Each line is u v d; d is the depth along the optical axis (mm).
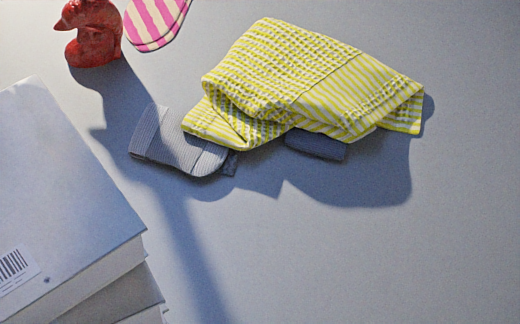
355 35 1228
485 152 1153
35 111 920
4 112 916
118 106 1188
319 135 1147
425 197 1128
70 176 897
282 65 1160
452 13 1242
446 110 1179
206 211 1124
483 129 1166
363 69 1169
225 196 1132
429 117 1175
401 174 1142
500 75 1200
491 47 1218
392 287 1080
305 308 1071
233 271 1092
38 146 906
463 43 1221
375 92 1161
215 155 1139
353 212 1121
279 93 1130
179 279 1088
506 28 1231
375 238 1106
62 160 902
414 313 1066
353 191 1133
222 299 1077
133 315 922
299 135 1147
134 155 1152
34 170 897
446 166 1145
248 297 1078
